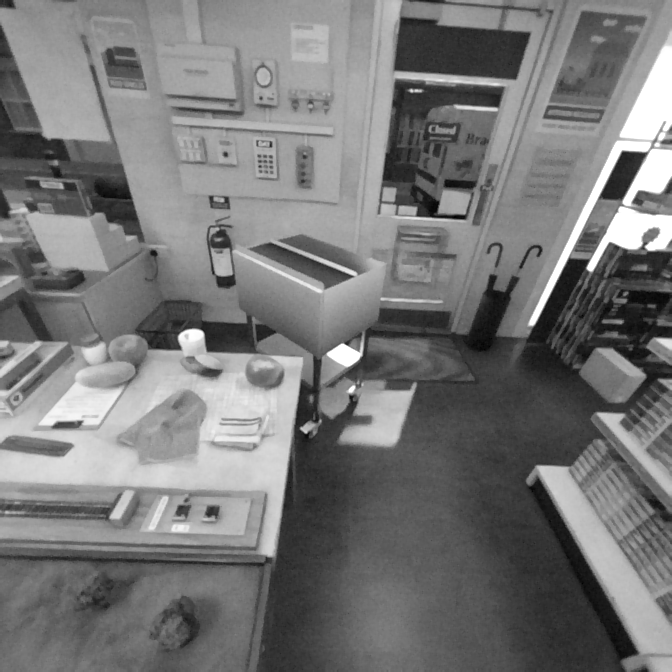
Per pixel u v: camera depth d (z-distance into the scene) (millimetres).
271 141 1922
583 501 1374
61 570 530
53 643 458
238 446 735
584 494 1397
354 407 1993
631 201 2031
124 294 2121
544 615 1181
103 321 1935
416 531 1401
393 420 1923
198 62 1645
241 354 1041
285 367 999
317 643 1082
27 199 2052
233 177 2063
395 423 1905
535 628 1148
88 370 796
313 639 1090
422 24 1662
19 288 1525
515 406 2082
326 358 1816
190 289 2548
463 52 1714
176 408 828
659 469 1090
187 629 415
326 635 1100
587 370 2333
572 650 1105
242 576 538
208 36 1677
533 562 1326
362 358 1839
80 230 1858
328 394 2075
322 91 1806
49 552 541
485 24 1693
